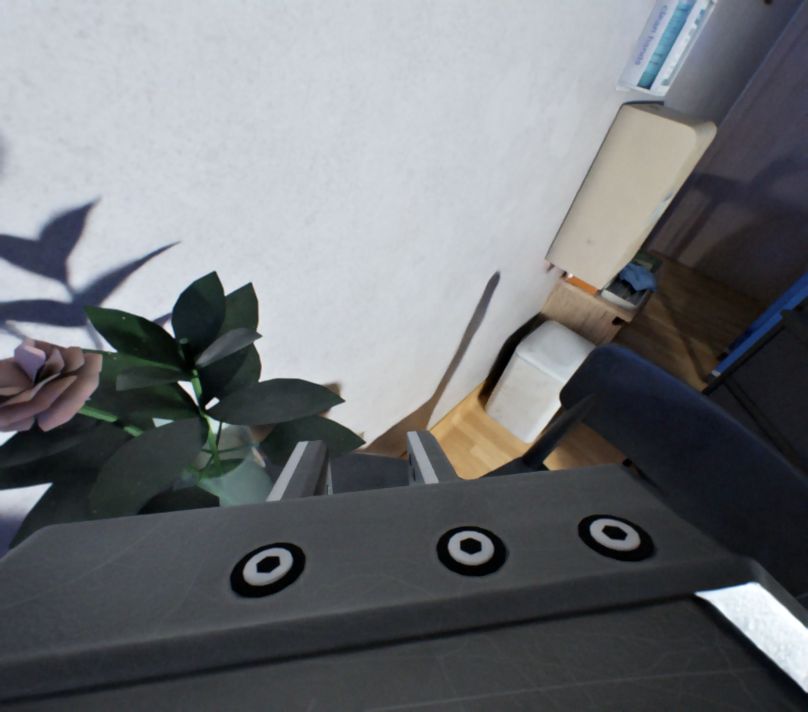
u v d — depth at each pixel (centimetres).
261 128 28.7
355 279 48.5
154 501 21.5
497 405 146.9
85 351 21.8
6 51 17.8
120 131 22.6
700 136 83.6
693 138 80.4
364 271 49.0
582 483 5.9
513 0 41.1
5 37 17.6
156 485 17.3
